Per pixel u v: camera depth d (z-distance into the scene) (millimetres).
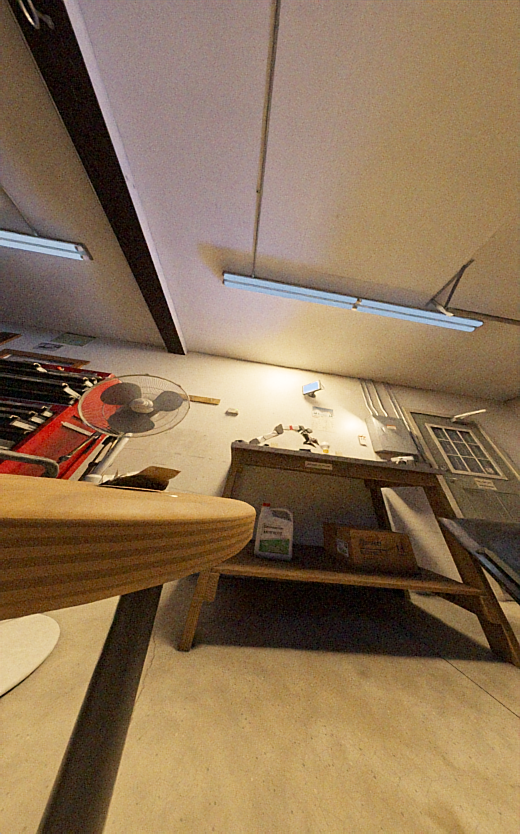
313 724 392
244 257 1380
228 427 1695
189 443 1536
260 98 823
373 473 996
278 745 352
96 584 52
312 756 342
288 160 966
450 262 1280
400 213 1095
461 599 764
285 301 1653
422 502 1488
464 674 564
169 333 2001
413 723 415
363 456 1698
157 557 65
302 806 285
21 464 951
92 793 62
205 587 622
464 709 459
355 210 1103
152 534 66
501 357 1963
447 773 340
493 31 667
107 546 56
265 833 258
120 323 2080
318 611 805
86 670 449
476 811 299
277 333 1981
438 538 1328
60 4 653
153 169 1040
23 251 1501
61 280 1691
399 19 665
